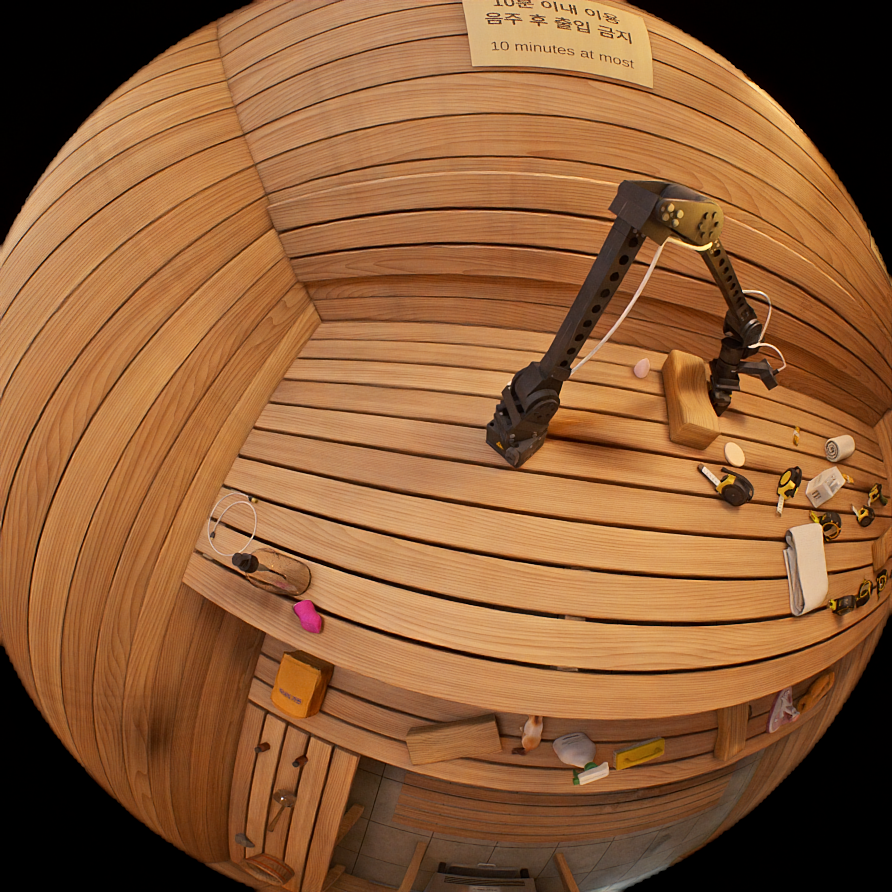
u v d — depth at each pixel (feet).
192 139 1.077
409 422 2.408
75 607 0.902
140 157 0.787
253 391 2.560
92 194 0.611
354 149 1.663
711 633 1.288
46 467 0.823
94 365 1.094
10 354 0.459
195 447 2.003
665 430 2.098
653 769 1.597
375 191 1.898
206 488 2.146
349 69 1.064
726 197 1.172
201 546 2.012
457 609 1.657
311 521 2.051
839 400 1.799
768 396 2.123
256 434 2.552
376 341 3.006
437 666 1.490
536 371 1.645
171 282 1.494
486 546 1.840
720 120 0.681
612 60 0.688
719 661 1.173
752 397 2.144
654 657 1.313
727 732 1.405
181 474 1.888
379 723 2.342
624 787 1.564
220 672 2.161
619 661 1.351
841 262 0.756
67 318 0.825
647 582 1.562
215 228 1.682
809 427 1.849
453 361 2.716
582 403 2.322
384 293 2.893
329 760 2.119
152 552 1.619
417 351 2.844
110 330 1.151
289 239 2.362
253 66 0.875
